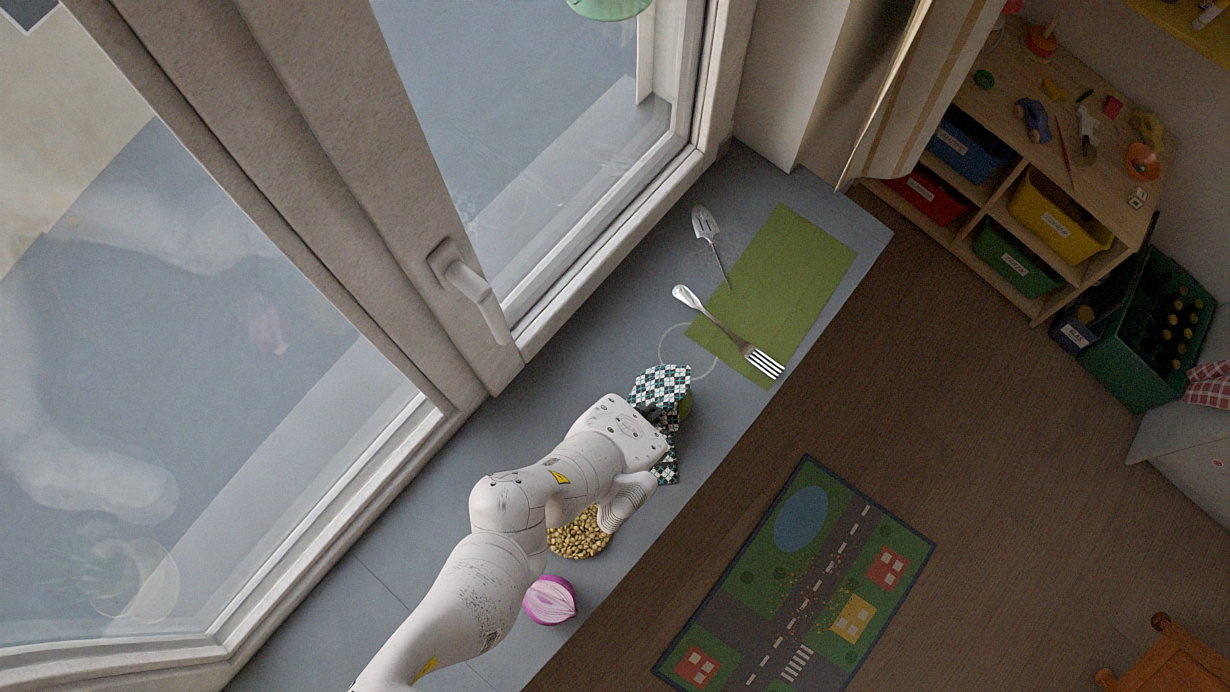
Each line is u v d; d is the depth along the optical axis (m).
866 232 1.139
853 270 1.118
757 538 1.819
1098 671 1.601
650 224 1.102
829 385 1.954
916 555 1.776
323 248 0.528
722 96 0.980
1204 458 1.512
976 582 1.743
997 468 1.847
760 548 1.810
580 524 0.995
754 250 1.134
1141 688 1.436
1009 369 1.942
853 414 1.924
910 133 0.994
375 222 0.534
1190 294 1.798
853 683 1.678
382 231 0.547
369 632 0.960
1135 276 1.631
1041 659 1.647
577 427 0.831
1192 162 1.534
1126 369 1.762
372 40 0.399
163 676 0.735
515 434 1.053
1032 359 1.947
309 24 0.351
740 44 0.900
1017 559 1.754
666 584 1.797
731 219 1.155
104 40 0.280
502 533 0.635
